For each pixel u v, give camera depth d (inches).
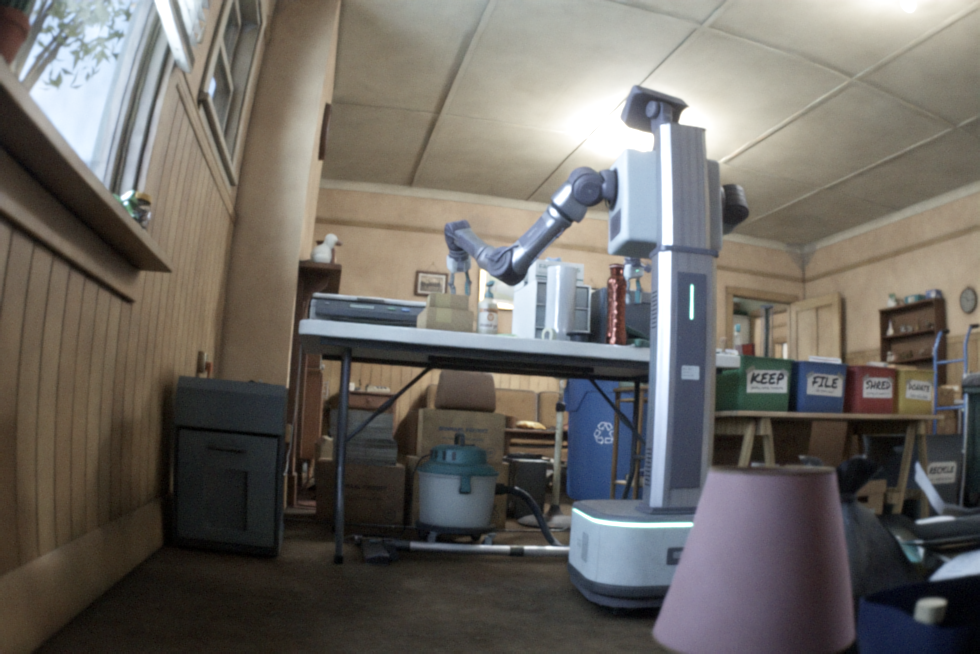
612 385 179.48
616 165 77.72
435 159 246.11
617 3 140.44
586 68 173.10
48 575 39.03
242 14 113.44
